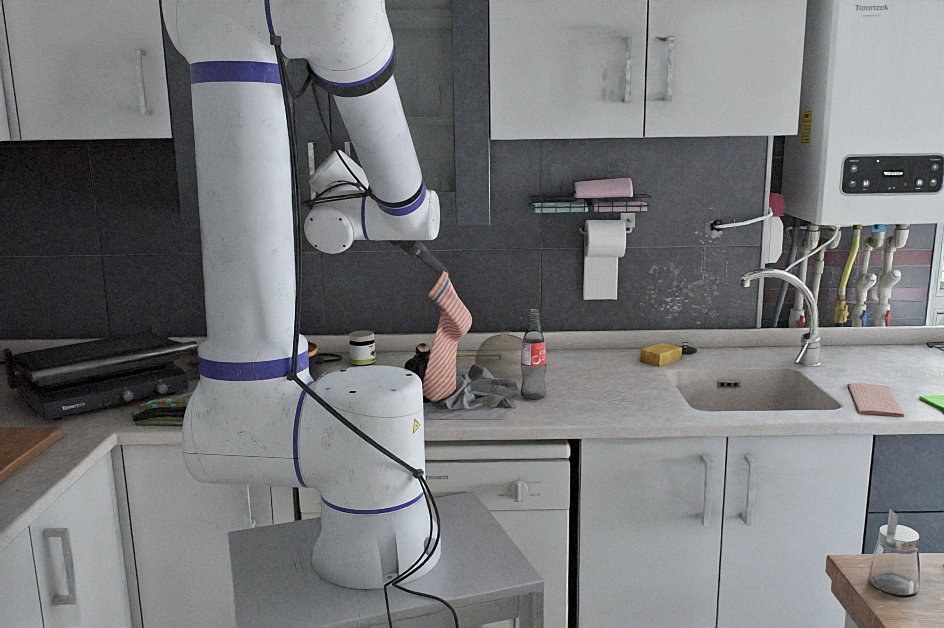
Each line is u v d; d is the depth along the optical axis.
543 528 1.868
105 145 2.263
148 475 1.844
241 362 1.174
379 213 1.623
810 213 2.335
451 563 1.269
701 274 2.341
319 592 1.198
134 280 2.347
